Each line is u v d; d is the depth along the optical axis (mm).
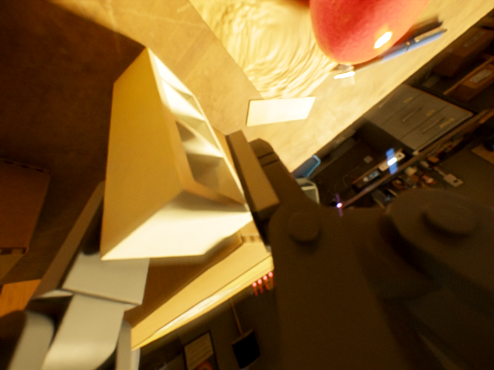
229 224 57
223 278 99
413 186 1529
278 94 145
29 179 99
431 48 191
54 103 88
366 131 1812
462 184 1561
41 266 175
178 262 83
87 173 124
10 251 78
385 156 1858
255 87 131
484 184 1489
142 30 83
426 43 167
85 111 96
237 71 117
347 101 196
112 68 88
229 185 68
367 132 1809
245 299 2389
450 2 154
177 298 86
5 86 77
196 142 64
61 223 146
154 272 92
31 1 64
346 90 181
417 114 1412
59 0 67
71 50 78
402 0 70
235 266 87
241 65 115
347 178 2108
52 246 161
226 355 2004
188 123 91
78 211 145
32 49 73
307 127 199
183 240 50
